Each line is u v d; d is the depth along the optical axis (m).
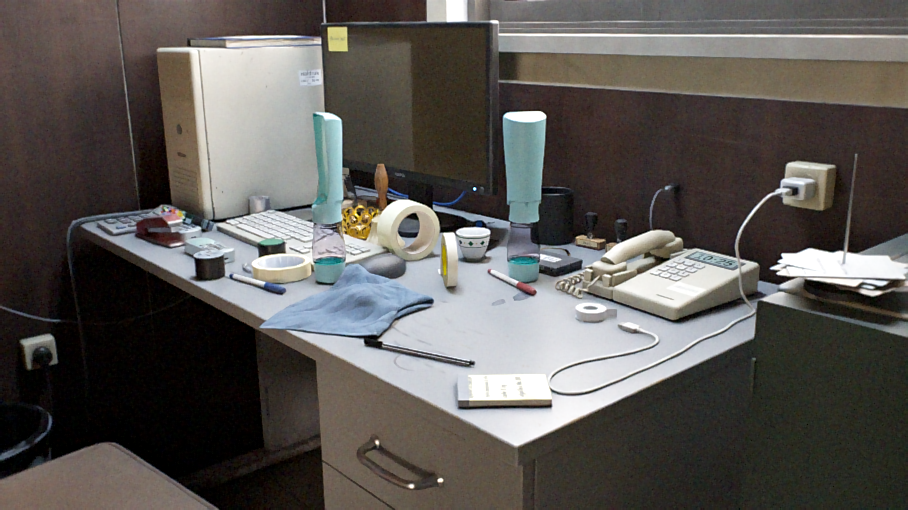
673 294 1.234
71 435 2.004
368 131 1.821
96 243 1.770
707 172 1.446
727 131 1.403
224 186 1.828
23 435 1.831
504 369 1.048
